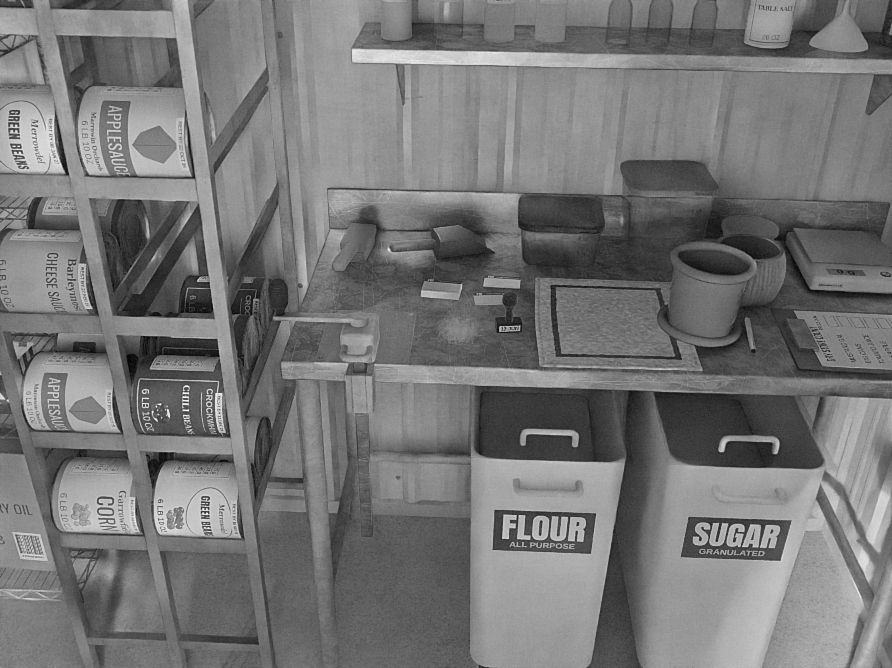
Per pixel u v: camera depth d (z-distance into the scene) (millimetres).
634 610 2128
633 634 2251
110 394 1706
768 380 1625
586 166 2083
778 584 1882
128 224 1757
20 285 1582
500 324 1732
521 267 1989
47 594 2344
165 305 2316
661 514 1832
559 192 2118
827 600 2354
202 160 1460
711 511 1785
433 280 1897
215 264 1554
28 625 2256
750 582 1881
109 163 1463
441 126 2048
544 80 1988
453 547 2506
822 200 2074
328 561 1944
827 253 1953
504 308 1829
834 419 2406
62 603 2319
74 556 2304
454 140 2065
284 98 2033
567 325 1765
